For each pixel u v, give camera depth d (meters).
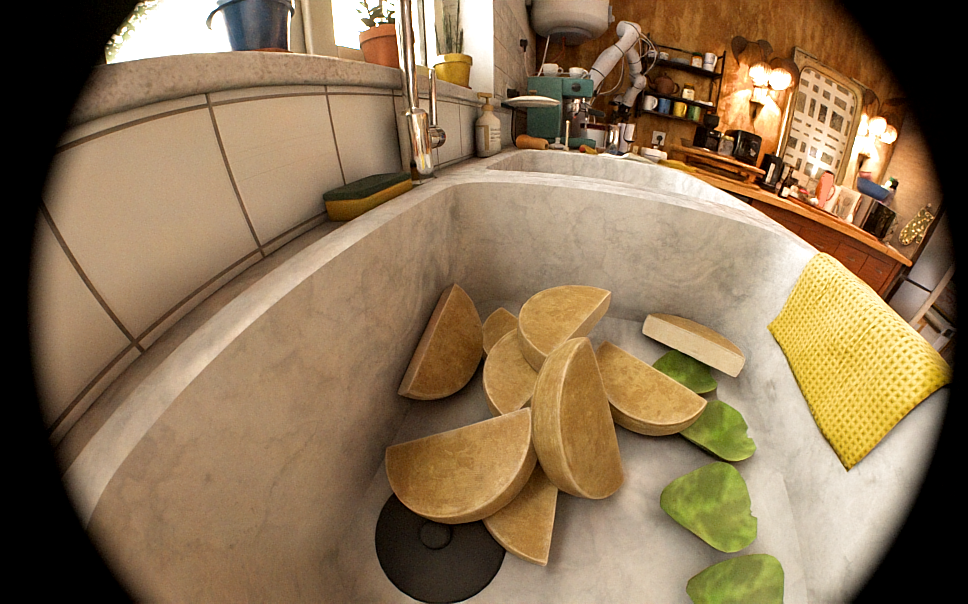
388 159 0.326
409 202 0.225
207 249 0.132
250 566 0.069
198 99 0.088
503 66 0.715
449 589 0.126
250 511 0.084
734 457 0.171
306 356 0.131
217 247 0.140
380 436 0.210
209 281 0.137
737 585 0.093
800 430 0.148
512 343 0.259
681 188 0.523
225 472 0.076
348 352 0.166
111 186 0.054
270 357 0.107
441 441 0.185
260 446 0.098
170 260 0.104
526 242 0.333
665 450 0.206
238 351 0.089
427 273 0.266
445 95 0.408
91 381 0.052
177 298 0.113
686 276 0.290
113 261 0.065
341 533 0.147
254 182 0.158
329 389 0.150
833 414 0.112
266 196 0.173
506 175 0.317
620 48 0.806
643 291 0.323
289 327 0.118
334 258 0.146
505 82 0.774
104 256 0.059
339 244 0.154
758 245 0.230
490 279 0.383
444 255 0.300
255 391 0.098
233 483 0.078
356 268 0.165
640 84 1.013
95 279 0.055
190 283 0.122
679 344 0.279
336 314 0.152
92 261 0.052
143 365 0.081
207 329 0.088
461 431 0.186
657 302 0.326
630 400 0.219
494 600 0.122
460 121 0.513
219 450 0.075
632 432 0.227
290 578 0.088
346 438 0.166
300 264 0.135
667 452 0.204
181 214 0.106
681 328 0.275
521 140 0.772
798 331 0.178
